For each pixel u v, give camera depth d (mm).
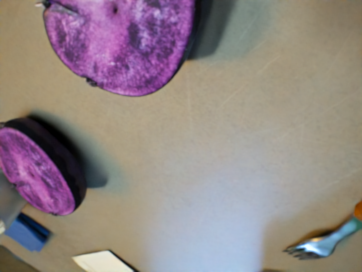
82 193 336
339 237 265
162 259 433
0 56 292
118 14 178
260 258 350
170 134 278
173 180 316
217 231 345
